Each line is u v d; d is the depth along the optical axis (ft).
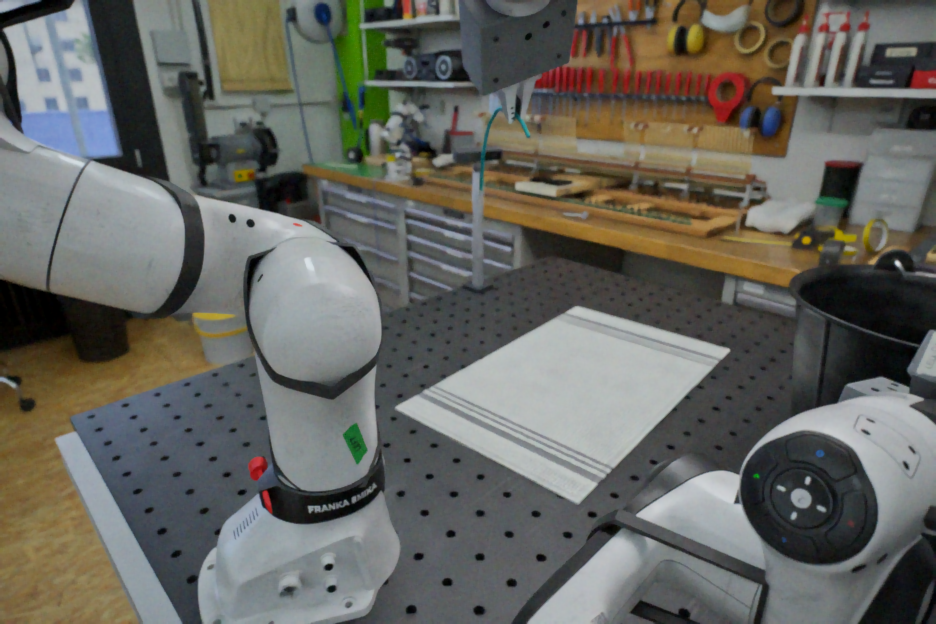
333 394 1.503
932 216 5.794
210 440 2.912
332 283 1.444
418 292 8.658
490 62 1.940
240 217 1.682
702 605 2.003
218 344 9.196
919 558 1.076
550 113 8.656
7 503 6.341
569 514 2.417
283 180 10.219
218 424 3.045
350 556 1.959
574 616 1.029
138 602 2.033
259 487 1.943
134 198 1.434
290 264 1.516
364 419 1.871
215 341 9.171
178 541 2.285
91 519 2.594
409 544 2.266
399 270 8.730
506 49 1.922
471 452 2.814
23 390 8.603
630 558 1.219
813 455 1.029
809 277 2.644
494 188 7.304
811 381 2.391
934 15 5.378
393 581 2.102
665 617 1.306
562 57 2.070
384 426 3.023
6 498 6.416
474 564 2.173
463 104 10.142
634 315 4.389
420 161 9.515
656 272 8.253
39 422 7.812
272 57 11.471
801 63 5.681
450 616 1.966
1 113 1.404
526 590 2.063
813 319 2.306
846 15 5.326
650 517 1.322
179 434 2.961
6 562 5.576
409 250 8.498
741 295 4.992
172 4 10.092
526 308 4.526
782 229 5.493
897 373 2.048
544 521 2.380
